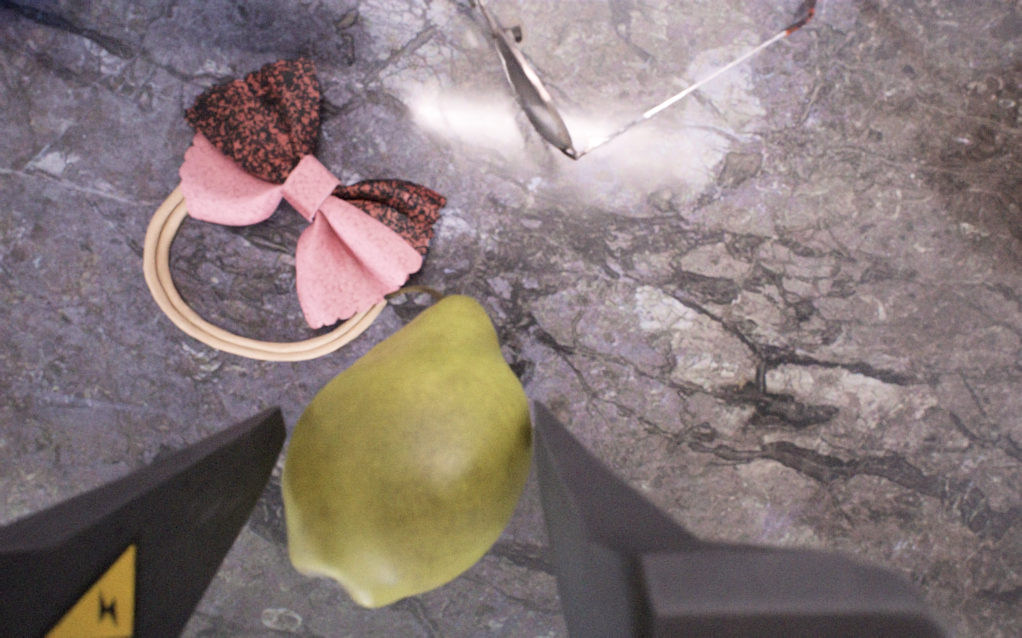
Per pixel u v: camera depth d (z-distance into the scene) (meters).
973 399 0.206
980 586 0.215
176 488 0.089
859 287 0.201
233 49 0.192
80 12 0.191
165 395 0.206
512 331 0.203
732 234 0.199
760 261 0.200
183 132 0.195
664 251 0.200
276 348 0.199
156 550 0.085
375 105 0.194
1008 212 0.198
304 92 0.184
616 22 0.191
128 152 0.196
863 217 0.198
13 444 0.209
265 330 0.203
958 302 0.202
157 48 0.192
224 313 0.203
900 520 0.212
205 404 0.207
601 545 0.060
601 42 0.192
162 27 0.191
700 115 0.194
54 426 0.208
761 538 0.213
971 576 0.214
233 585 0.215
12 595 0.064
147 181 0.197
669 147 0.196
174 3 0.190
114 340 0.204
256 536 0.213
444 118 0.195
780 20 0.191
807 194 0.198
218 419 0.207
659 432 0.208
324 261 0.186
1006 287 0.201
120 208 0.198
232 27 0.191
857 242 0.200
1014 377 0.205
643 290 0.202
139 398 0.206
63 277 0.201
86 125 0.195
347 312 0.190
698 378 0.205
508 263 0.201
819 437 0.208
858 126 0.195
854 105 0.194
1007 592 0.215
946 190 0.197
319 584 0.215
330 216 0.182
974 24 0.191
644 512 0.073
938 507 0.211
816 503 0.211
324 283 0.187
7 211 0.199
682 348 0.204
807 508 0.211
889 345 0.204
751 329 0.203
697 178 0.197
